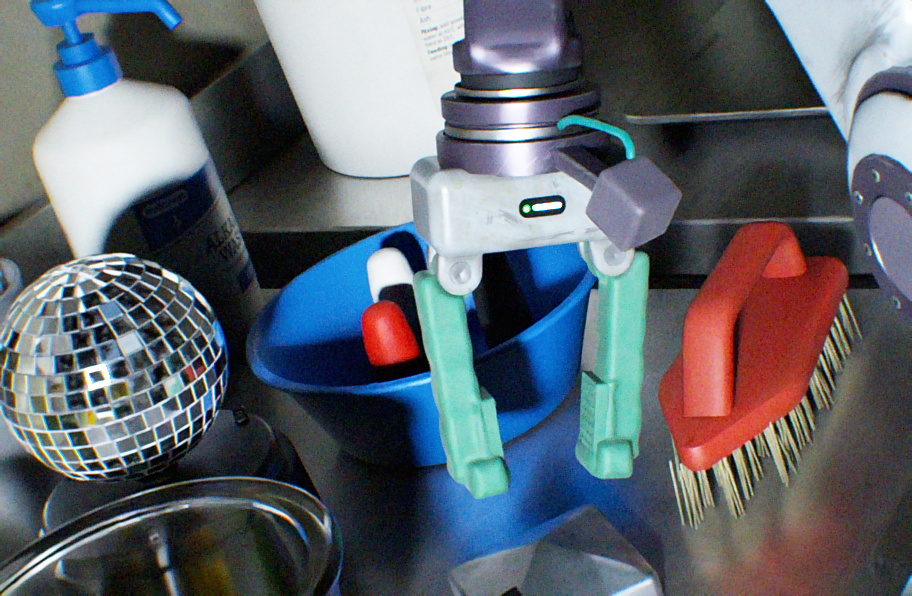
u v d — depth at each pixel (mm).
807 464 868
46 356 817
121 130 1063
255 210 1276
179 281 853
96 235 1084
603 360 806
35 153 1085
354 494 957
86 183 1067
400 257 1005
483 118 751
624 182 704
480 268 777
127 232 1079
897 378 910
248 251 1260
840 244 1035
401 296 1006
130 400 821
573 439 944
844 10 456
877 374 918
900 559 824
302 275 1043
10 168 1179
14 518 976
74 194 1074
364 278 1059
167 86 1107
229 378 1112
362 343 1054
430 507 926
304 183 1294
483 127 755
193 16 1312
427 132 1233
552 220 767
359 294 1057
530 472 928
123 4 1041
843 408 900
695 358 847
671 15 1380
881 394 901
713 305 852
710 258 1082
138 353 818
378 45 1206
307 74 1246
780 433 861
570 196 766
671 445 914
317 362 1029
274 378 943
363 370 1050
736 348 890
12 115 1180
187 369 831
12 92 1180
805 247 1047
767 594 793
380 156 1251
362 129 1244
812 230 1039
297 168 1323
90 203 1073
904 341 937
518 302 978
